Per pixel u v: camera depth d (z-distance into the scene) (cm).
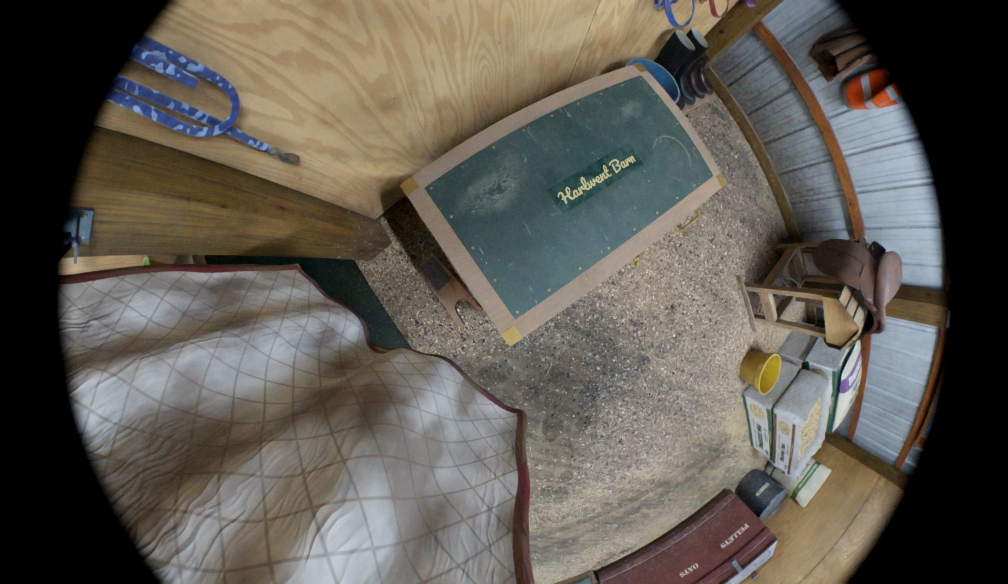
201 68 9.3
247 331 18.2
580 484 129.5
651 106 61.5
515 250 65.7
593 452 127.3
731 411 128.0
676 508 136.4
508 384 122.4
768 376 111.3
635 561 127.9
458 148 63.0
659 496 133.6
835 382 68.3
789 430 81.3
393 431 19.3
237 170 33.0
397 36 32.9
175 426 7.0
